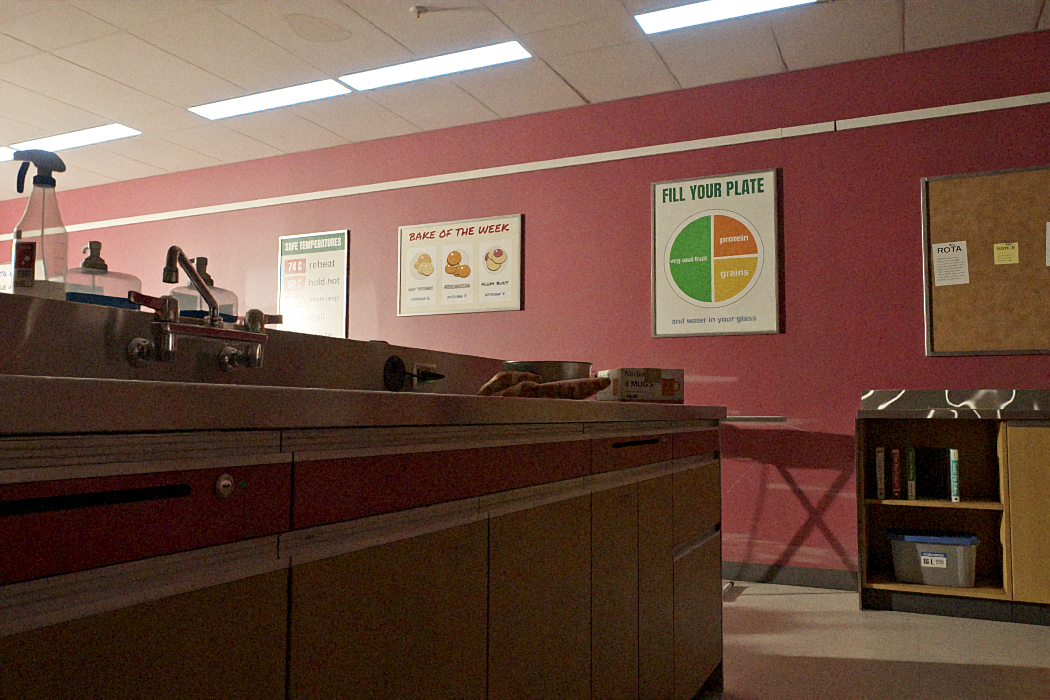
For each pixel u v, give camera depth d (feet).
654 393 7.574
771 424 14.370
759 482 14.390
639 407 6.003
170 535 2.280
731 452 14.629
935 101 13.606
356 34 13.289
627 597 5.868
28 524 1.915
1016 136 13.072
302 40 13.513
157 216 21.080
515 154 16.883
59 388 1.917
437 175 17.556
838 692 8.656
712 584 8.324
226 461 2.473
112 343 4.437
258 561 2.655
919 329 13.478
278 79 15.109
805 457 14.095
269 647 2.617
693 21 12.835
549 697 4.586
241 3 12.298
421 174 17.830
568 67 14.522
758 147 14.789
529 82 15.185
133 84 15.373
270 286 19.430
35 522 1.931
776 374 14.391
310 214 19.063
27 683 1.904
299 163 19.307
